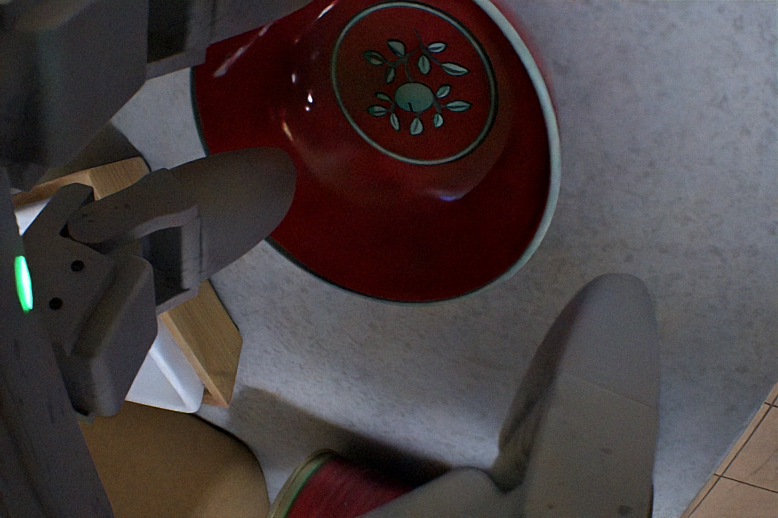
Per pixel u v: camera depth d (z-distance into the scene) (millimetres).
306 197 192
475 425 273
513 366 240
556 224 194
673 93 153
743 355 192
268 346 302
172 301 132
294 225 189
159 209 116
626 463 66
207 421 389
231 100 173
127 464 354
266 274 269
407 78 173
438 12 156
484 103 168
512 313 224
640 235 184
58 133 64
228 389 282
